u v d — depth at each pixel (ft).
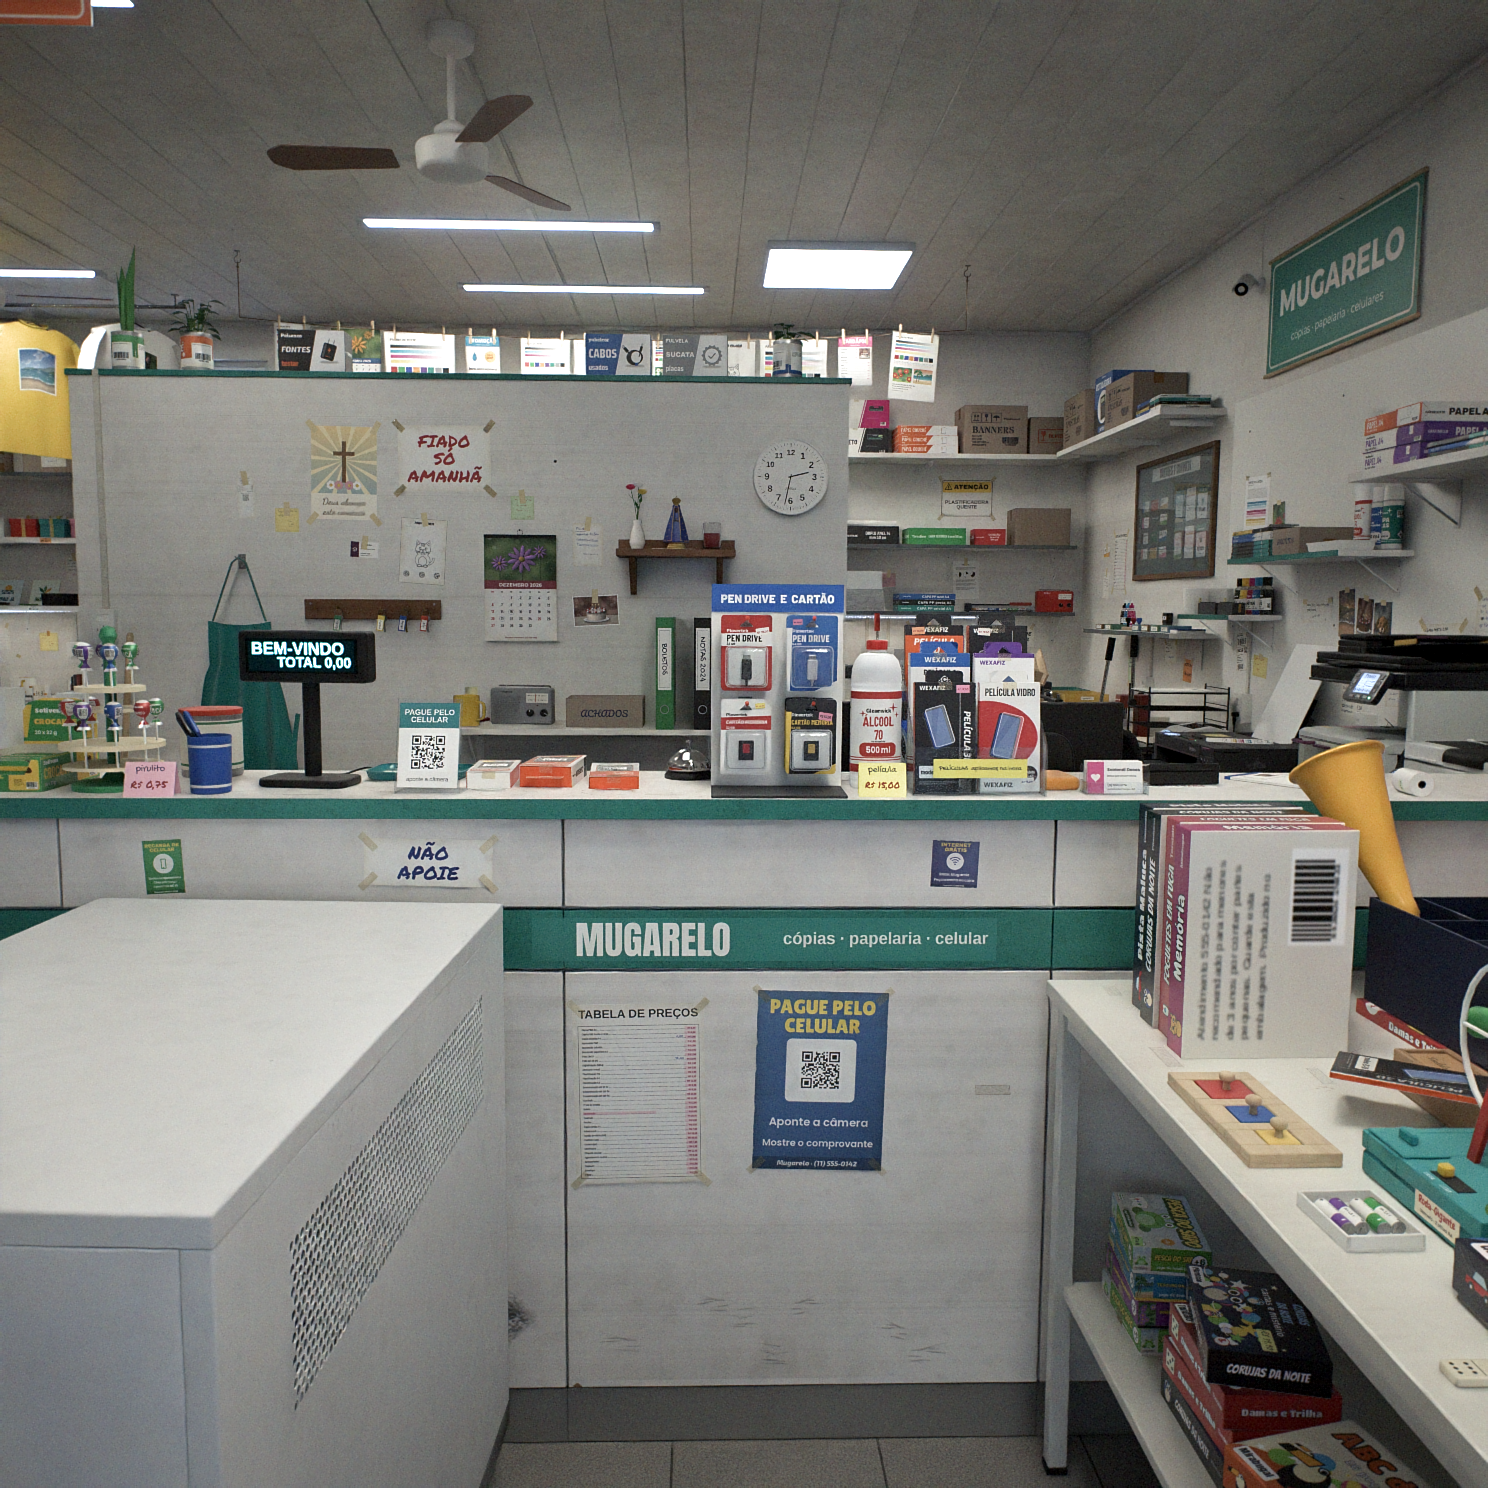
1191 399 16.957
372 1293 4.217
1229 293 16.670
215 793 6.398
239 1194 3.157
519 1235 6.619
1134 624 18.602
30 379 20.187
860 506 22.814
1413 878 6.562
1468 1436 2.883
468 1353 5.558
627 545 13.333
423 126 13.056
